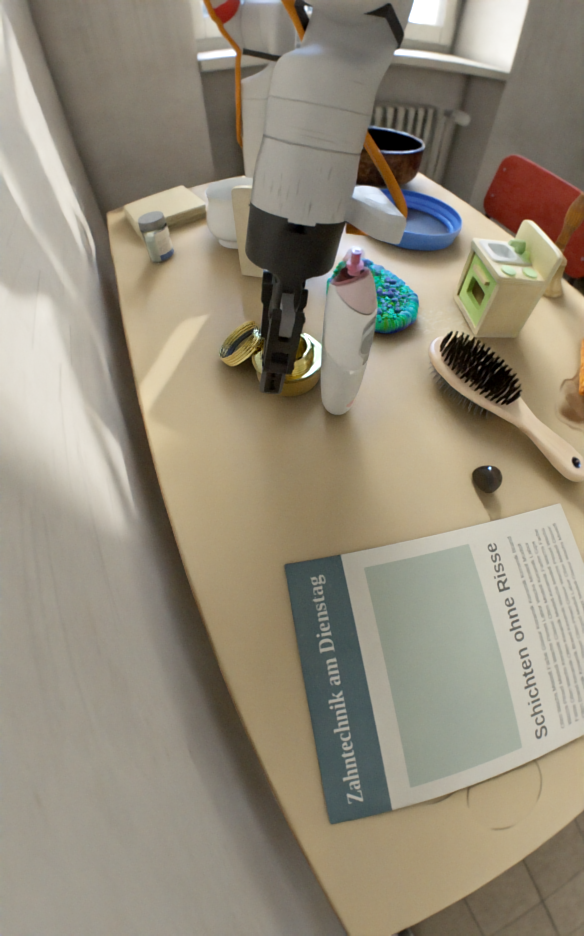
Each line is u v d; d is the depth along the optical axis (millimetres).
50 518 178
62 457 221
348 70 144
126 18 450
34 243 267
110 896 73
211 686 334
